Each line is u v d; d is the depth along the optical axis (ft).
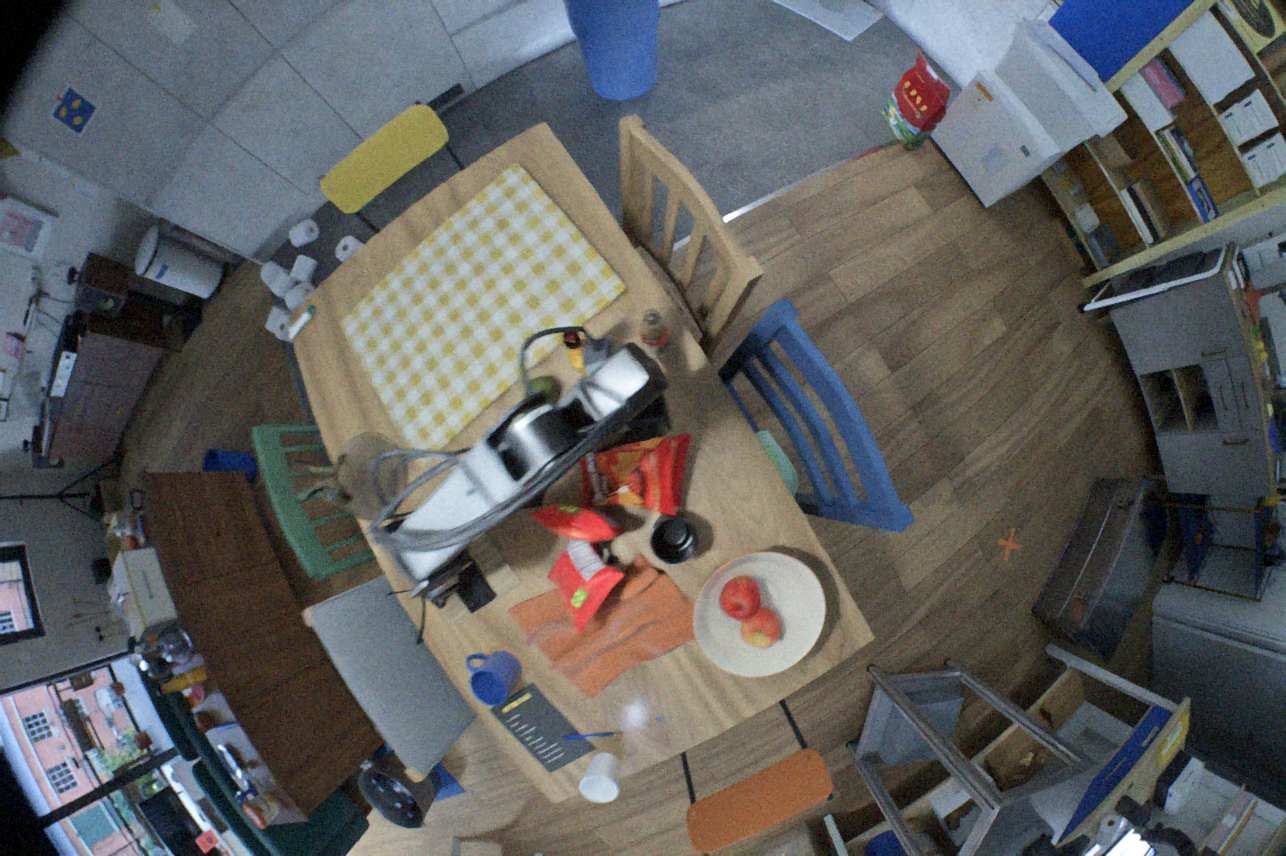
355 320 2.639
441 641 2.573
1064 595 4.495
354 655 2.146
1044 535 5.029
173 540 2.736
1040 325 5.202
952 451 5.100
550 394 2.464
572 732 2.538
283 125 3.401
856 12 5.498
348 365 2.678
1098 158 3.691
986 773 3.891
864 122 5.371
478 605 2.520
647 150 2.248
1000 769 3.807
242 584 3.546
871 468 2.037
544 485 1.017
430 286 2.666
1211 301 2.691
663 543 2.566
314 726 3.376
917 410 5.129
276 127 3.337
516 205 2.683
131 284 3.766
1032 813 1.927
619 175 5.300
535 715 2.544
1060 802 1.924
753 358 2.773
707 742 4.893
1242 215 1.721
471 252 2.678
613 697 2.557
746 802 2.583
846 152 5.333
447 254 2.677
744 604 2.320
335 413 2.658
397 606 2.757
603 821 4.803
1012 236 5.281
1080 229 4.830
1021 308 5.214
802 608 2.425
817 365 2.018
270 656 3.397
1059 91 2.947
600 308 2.641
